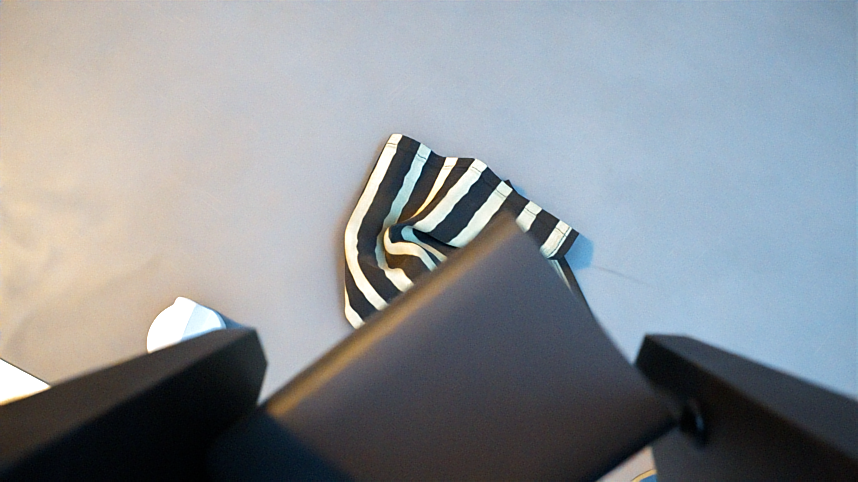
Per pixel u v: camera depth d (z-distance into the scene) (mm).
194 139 458
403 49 487
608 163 460
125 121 461
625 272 433
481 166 434
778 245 443
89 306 417
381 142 461
